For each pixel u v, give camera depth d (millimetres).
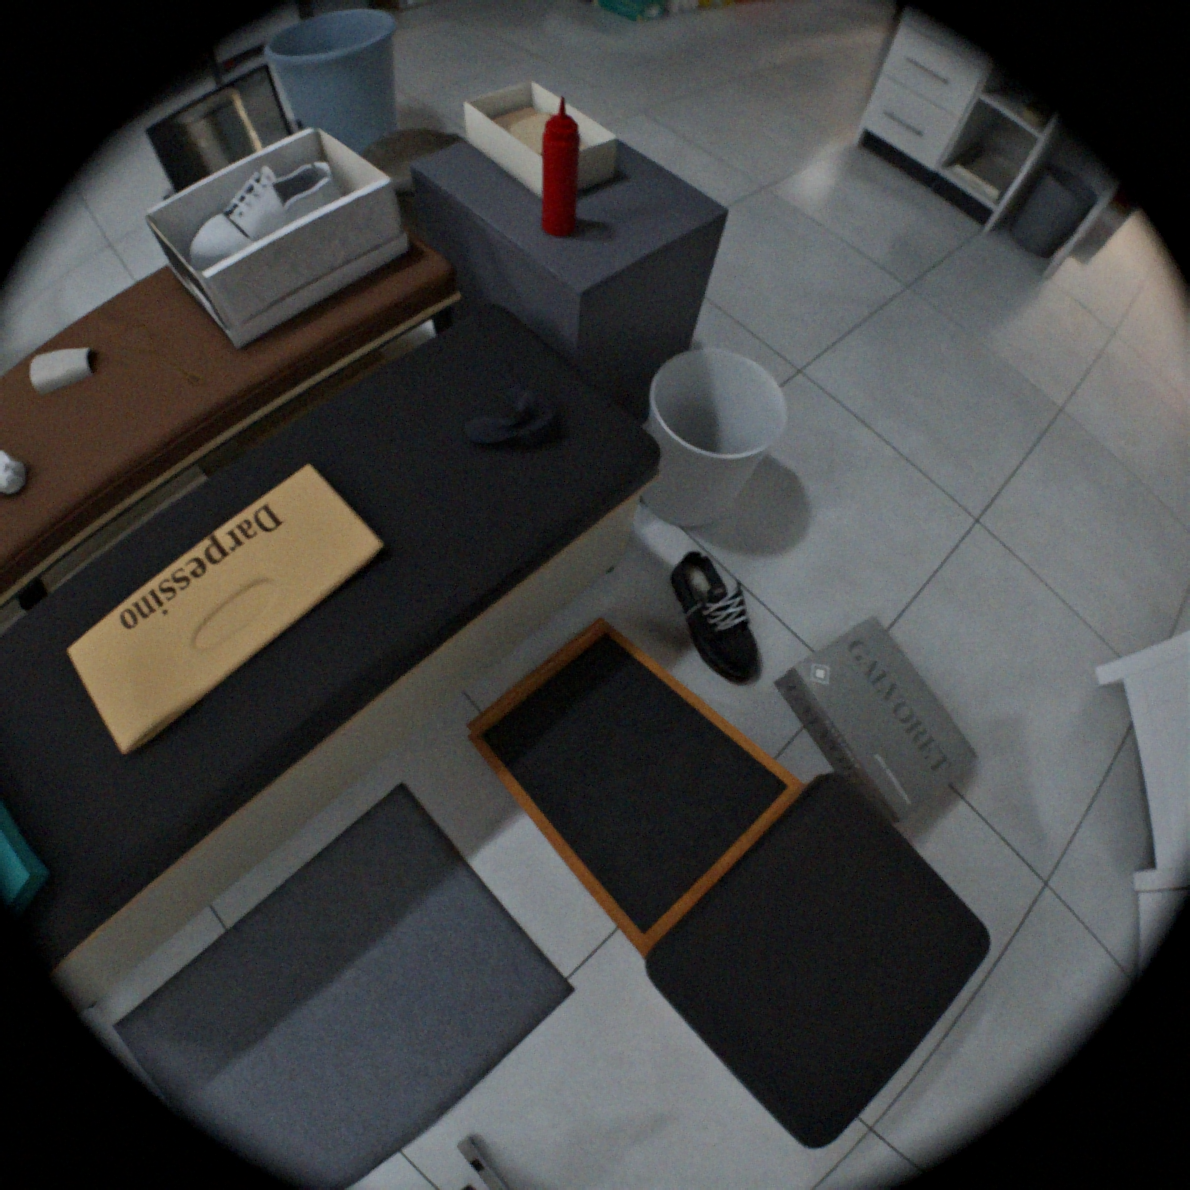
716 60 2223
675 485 1168
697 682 1180
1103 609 1324
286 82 1360
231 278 770
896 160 1974
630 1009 948
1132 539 1417
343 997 915
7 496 739
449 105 1927
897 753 1027
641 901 792
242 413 873
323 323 897
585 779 926
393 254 950
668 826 852
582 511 804
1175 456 1563
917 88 1688
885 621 1264
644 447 847
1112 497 1465
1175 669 1040
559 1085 894
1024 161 1882
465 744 1100
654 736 950
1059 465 1487
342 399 841
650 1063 916
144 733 619
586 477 819
